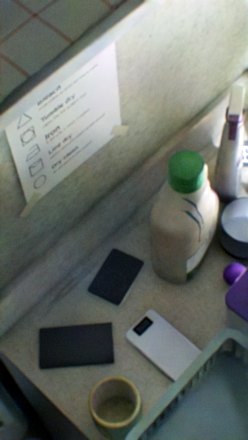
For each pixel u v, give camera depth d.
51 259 1.176
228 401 1.117
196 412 1.112
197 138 1.335
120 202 1.247
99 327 1.194
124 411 1.114
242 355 1.110
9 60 0.550
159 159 1.264
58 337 1.190
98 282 1.241
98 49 0.578
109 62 0.983
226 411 1.109
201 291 1.226
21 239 1.100
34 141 0.960
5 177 0.965
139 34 1.004
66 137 1.015
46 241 1.166
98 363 1.164
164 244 1.122
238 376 1.138
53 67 0.555
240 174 1.271
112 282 1.239
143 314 1.211
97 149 1.104
